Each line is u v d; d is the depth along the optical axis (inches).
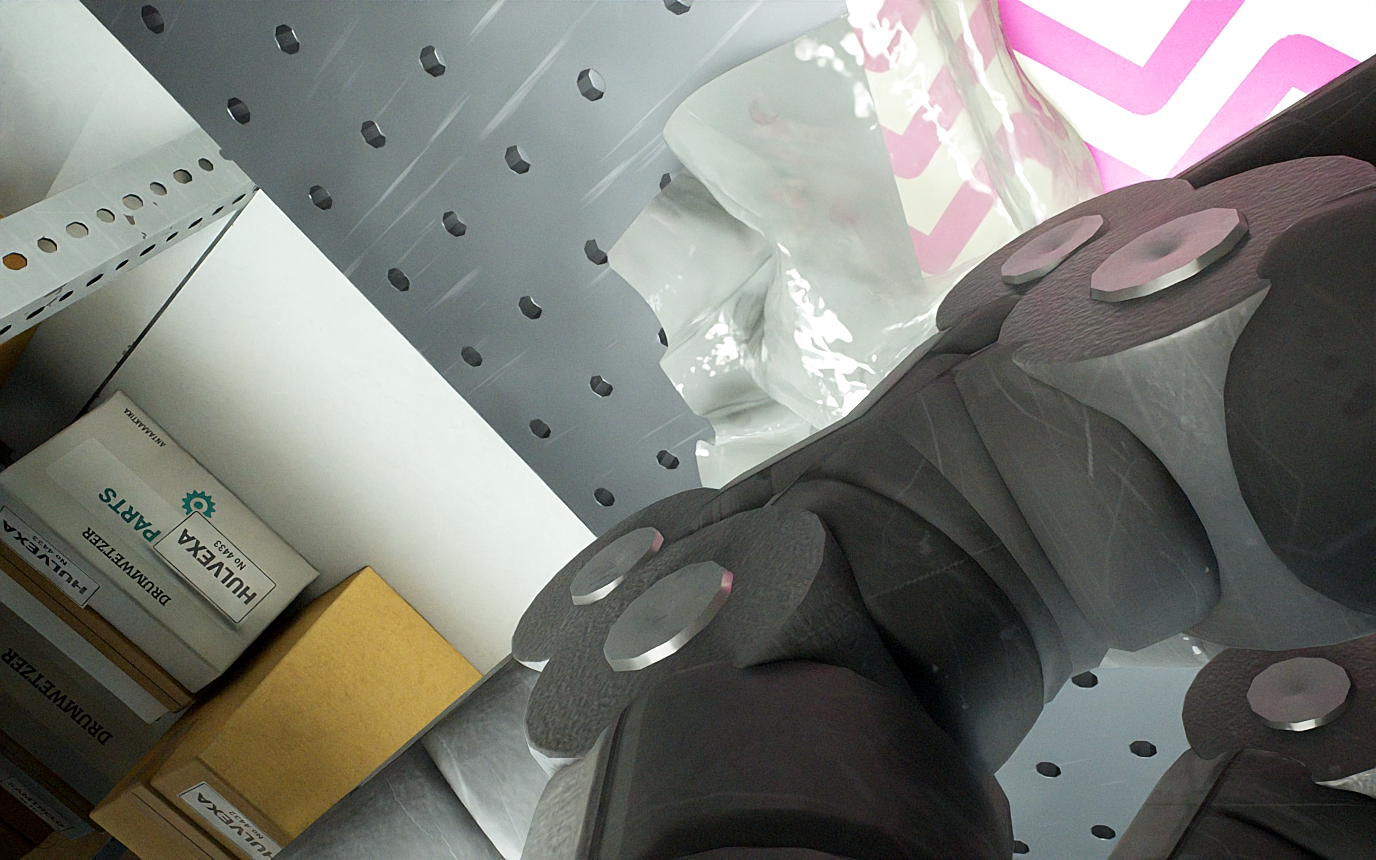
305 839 2.17
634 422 20.00
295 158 19.22
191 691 32.29
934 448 1.98
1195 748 2.90
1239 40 12.79
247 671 32.30
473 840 2.03
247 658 34.78
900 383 2.25
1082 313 1.98
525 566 30.59
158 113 25.44
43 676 40.74
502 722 2.15
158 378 31.53
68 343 32.10
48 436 35.53
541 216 18.00
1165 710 19.44
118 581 30.19
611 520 21.85
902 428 2.05
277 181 19.69
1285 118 2.37
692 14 15.06
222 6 17.87
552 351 19.69
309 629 31.08
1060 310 2.06
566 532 29.07
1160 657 3.87
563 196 17.60
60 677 41.14
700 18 15.05
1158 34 13.05
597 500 21.70
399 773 2.16
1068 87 13.75
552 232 18.11
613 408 19.98
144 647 31.69
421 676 33.05
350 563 33.65
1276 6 12.47
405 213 19.04
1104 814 21.63
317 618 31.54
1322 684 2.80
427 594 33.16
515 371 20.34
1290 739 2.74
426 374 27.38
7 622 40.53
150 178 22.61
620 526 2.66
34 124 27.16
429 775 2.13
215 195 23.60
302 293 27.26
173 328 29.93
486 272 19.15
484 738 2.14
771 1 14.56
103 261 21.07
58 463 30.36
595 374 19.64
